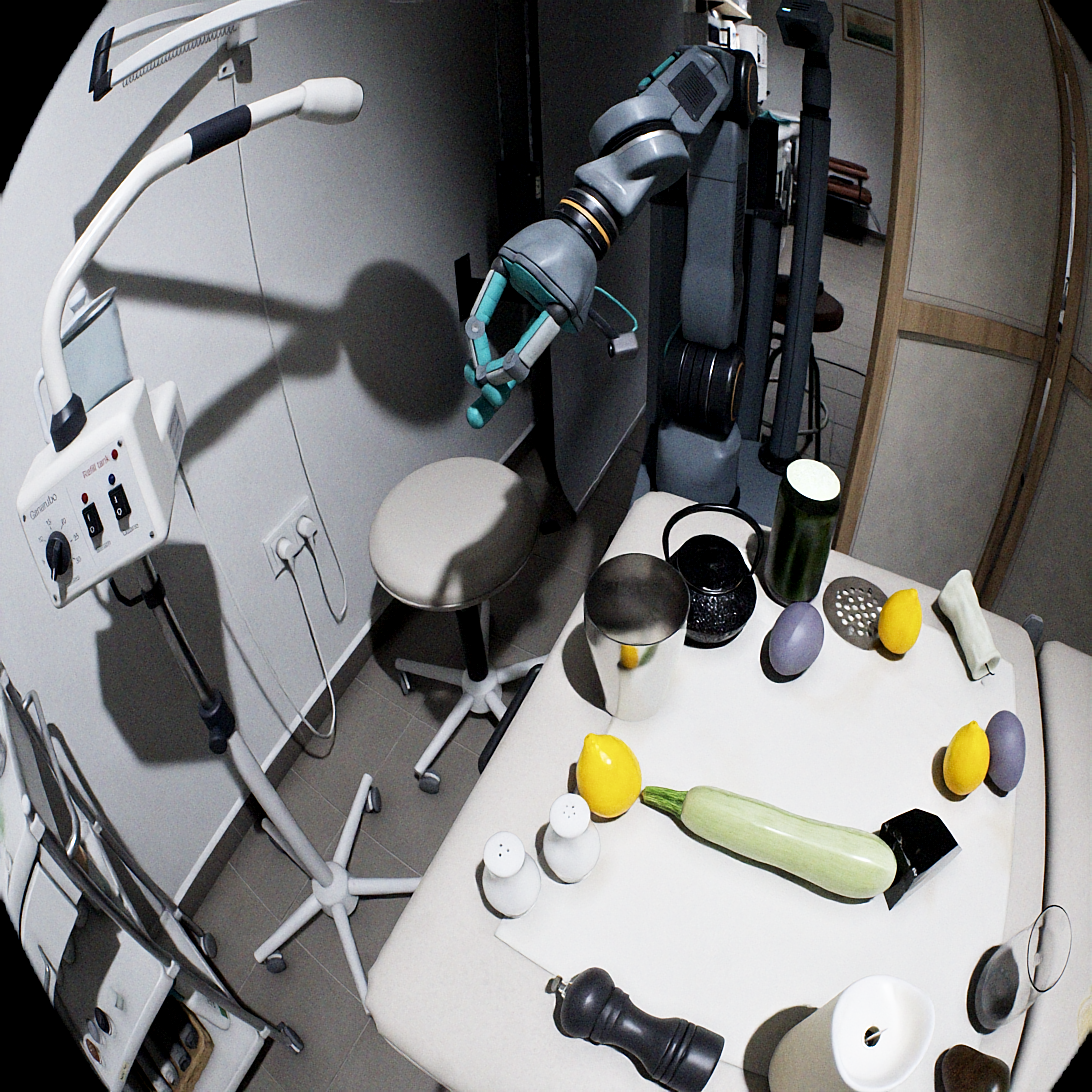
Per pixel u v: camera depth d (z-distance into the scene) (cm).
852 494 83.3
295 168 92.2
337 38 87.2
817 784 50.2
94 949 45.8
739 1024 35.9
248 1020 65.8
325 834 118.0
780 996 37.0
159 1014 61.9
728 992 37.9
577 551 181.9
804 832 42.6
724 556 62.3
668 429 91.3
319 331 113.1
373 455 140.7
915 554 92.1
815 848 41.5
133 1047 36.1
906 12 42.1
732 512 58.3
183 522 89.4
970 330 67.1
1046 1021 24.0
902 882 38.8
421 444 158.6
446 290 151.4
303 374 112.0
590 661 62.1
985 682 55.3
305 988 91.5
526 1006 38.2
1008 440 78.5
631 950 41.2
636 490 98.4
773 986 37.7
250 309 93.6
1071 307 59.9
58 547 34.2
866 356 281.7
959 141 51.9
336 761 131.9
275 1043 80.6
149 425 43.1
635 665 50.1
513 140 159.0
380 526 106.5
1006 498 84.3
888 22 347.4
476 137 142.7
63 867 33.6
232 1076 61.1
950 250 61.4
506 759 54.5
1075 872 34.9
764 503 95.4
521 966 40.7
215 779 105.3
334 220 107.2
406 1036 36.1
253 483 105.5
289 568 120.6
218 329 87.4
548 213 142.6
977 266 62.1
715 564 61.3
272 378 104.0
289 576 121.1
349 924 96.1
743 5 307.7
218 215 78.9
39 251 40.7
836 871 40.1
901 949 37.3
